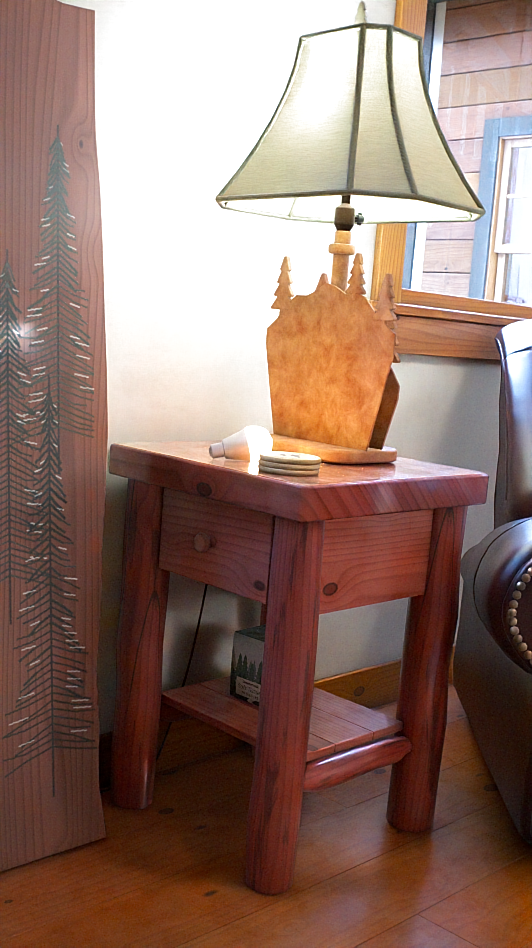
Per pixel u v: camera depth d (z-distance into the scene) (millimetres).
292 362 2030
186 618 2182
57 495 1767
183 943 1568
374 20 2305
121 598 1962
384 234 2404
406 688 1968
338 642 2540
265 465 1700
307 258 2271
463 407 2754
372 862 1863
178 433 2093
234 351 2164
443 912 1712
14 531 1713
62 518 1777
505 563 1815
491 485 2902
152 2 1894
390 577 1853
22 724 1737
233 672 2033
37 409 1733
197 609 2200
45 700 1767
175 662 2179
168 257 2009
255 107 2104
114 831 1902
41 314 1731
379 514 1726
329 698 2070
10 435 1700
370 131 1765
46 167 1724
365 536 1787
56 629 1777
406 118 1796
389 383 1920
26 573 1732
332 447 1912
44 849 1776
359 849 1908
